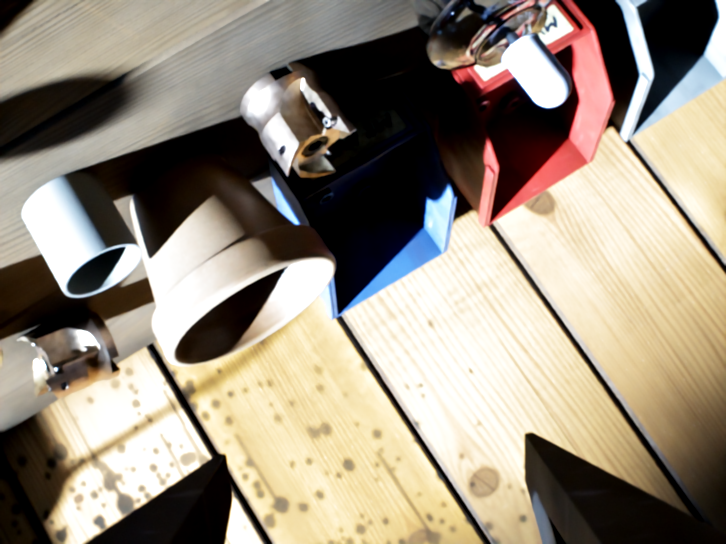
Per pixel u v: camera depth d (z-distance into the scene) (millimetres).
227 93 641
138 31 541
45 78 531
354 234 883
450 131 824
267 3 584
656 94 905
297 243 639
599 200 938
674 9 912
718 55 890
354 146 731
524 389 895
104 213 613
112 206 623
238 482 886
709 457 869
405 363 906
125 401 909
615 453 876
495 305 917
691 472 867
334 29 647
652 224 929
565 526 179
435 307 919
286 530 872
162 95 604
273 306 721
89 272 643
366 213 888
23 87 527
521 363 901
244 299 721
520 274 923
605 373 894
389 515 871
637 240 925
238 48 606
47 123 567
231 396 906
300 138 637
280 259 626
